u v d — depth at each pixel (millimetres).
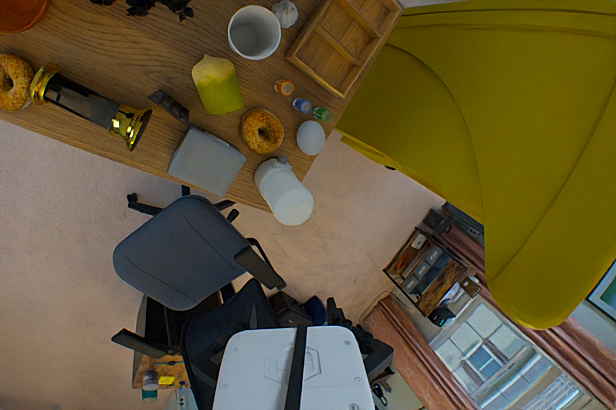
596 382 1014
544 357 1477
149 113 359
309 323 1939
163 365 1001
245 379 129
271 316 813
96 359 1543
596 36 294
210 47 394
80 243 1127
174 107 351
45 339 1270
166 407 2174
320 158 1504
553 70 366
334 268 2101
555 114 356
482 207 455
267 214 1544
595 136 283
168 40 361
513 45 447
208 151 416
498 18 473
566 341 1260
